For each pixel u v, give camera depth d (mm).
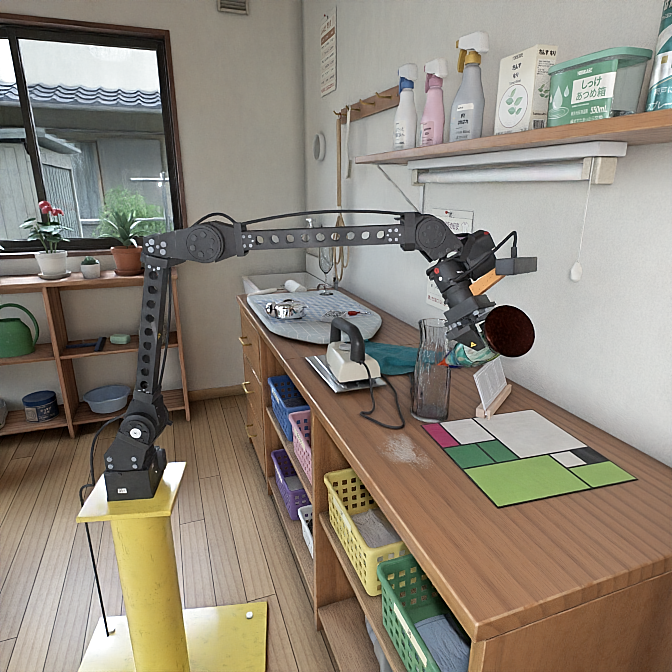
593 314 935
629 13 803
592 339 943
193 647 1286
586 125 664
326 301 1855
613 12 830
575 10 902
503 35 1088
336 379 1119
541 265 1051
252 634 1324
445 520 683
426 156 1107
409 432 929
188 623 1357
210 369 2788
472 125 1039
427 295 1520
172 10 2226
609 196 875
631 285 852
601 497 734
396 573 903
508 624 540
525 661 573
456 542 641
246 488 1986
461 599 552
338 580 1317
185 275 2588
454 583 574
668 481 775
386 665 1113
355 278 2101
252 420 2122
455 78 1273
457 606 554
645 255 821
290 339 1496
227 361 2810
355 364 1093
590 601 586
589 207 918
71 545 1669
